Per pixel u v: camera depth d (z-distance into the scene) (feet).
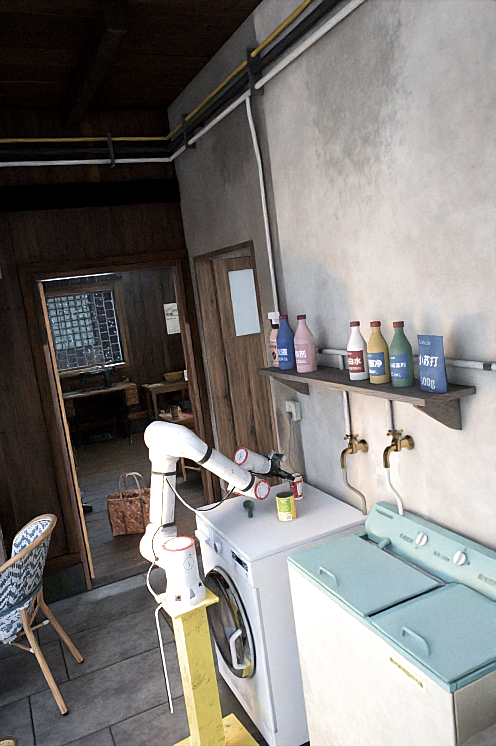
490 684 4.643
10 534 11.582
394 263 6.489
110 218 11.847
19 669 9.916
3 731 8.482
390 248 6.505
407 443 6.747
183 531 14.788
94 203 11.592
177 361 26.775
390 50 5.955
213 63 9.740
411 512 7.017
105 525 15.848
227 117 9.626
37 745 8.124
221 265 12.350
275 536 7.386
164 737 7.974
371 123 6.419
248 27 8.476
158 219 12.267
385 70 6.072
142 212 12.112
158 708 8.550
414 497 6.916
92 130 11.545
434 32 5.399
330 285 7.735
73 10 7.632
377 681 5.423
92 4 7.541
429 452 6.524
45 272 11.346
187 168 11.670
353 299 7.319
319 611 6.278
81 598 12.056
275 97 8.145
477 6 4.933
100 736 8.140
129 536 14.922
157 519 7.081
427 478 6.636
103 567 13.345
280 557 7.092
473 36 5.022
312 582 6.307
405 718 5.098
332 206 7.371
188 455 6.819
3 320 11.171
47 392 11.563
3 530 11.520
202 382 12.935
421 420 6.550
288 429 9.645
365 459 7.717
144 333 26.005
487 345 5.493
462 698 4.522
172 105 11.798
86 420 25.209
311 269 8.096
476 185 5.277
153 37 8.733
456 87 5.283
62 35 8.296
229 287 12.468
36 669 9.856
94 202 11.590
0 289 11.102
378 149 6.391
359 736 5.952
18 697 9.195
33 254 11.292
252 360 12.843
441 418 5.858
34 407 11.555
